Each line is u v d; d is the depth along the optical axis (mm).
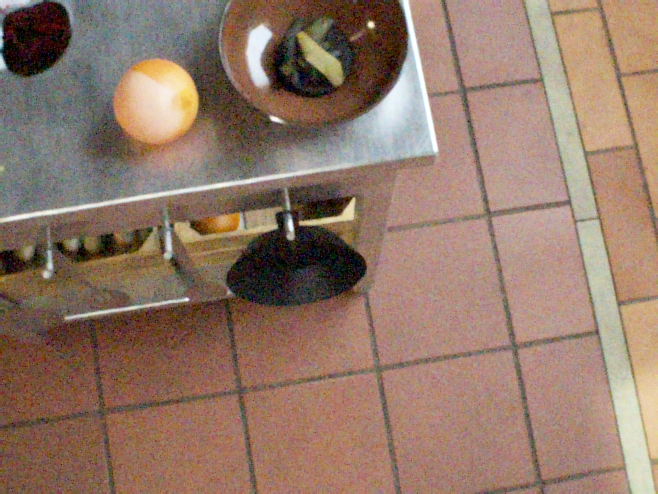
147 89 901
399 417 1786
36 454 1770
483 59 1936
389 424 1784
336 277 1338
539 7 1962
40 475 1762
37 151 972
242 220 1658
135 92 902
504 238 1858
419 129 976
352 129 976
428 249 1853
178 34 999
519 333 1818
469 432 1779
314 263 1341
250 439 1777
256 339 1816
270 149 972
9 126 977
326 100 970
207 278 1637
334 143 973
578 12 1964
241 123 977
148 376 1801
